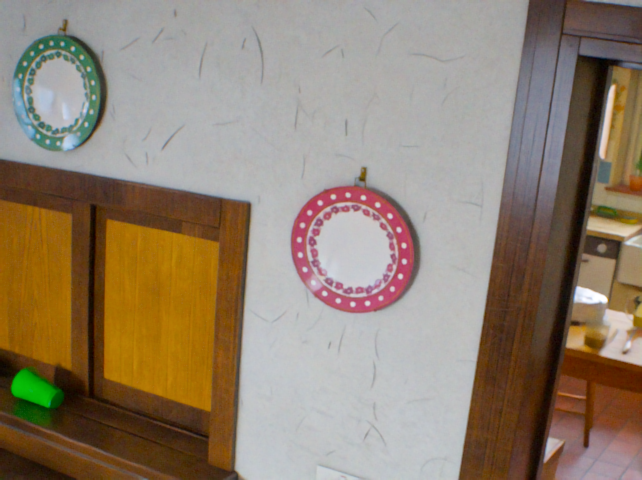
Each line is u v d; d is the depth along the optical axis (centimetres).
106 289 211.8
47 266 215.3
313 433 183.0
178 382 209.5
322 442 182.7
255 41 165.7
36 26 186.9
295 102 165.7
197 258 198.1
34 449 214.8
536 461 179.8
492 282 158.1
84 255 208.6
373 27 155.6
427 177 158.9
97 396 221.0
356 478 180.9
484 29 147.7
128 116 182.4
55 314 218.1
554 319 167.0
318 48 160.9
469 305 161.9
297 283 175.5
